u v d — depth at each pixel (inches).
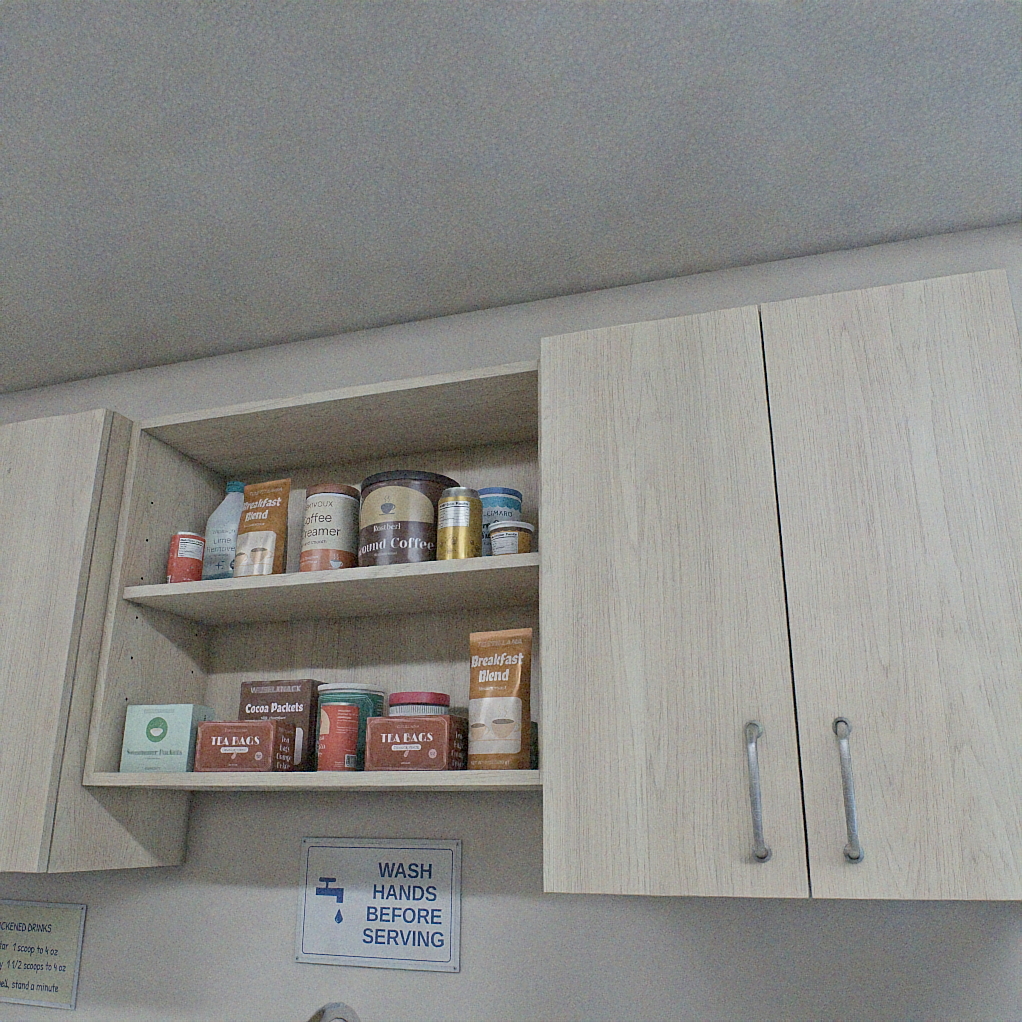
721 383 44.85
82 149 49.66
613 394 46.48
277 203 54.32
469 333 65.63
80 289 63.16
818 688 39.23
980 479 39.72
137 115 47.25
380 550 53.82
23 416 77.34
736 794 38.96
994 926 45.10
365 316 66.80
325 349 69.26
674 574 42.70
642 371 46.37
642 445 45.15
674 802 39.65
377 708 55.00
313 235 57.38
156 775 50.78
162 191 53.17
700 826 39.02
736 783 39.10
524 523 51.17
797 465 42.45
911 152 49.79
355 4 40.74
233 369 71.51
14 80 44.77
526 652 48.73
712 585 42.00
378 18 41.49
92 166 51.00
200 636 62.72
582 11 41.11
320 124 48.02
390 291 63.59
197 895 59.03
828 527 41.15
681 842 39.06
